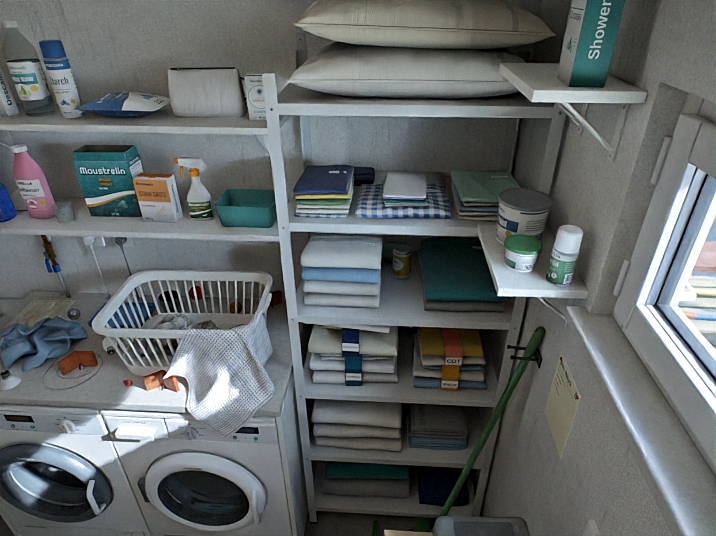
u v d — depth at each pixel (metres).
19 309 1.967
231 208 1.565
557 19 1.253
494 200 1.295
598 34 0.777
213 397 1.501
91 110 1.432
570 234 0.949
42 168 1.781
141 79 1.588
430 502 2.041
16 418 1.613
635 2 0.845
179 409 1.526
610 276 0.949
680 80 0.704
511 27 1.072
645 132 0.800
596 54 0.792
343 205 1.333
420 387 1.689
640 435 0.732
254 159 1.709
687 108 0.757
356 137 1.644
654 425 0.748
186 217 1.682
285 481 1.706
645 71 0.804
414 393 1.676
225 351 1.483
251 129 1.376
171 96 1.449
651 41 0.788
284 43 1.502
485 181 1.406
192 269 1.978
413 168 1.689
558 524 1.136
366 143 1.653
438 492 2.021
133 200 1.651
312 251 1.445
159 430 1.599
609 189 0.923
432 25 1.080
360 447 1.851
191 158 1.558
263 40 1.501
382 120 1.608
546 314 1.268
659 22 0.766
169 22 1.491
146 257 1.961
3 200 1.627
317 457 1.862
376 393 1.676
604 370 0.853
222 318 1.865
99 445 1.669
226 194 1.674
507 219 1.135
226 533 1.917
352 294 1.491
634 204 0.867
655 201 0.802
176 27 1.498
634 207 0.870
